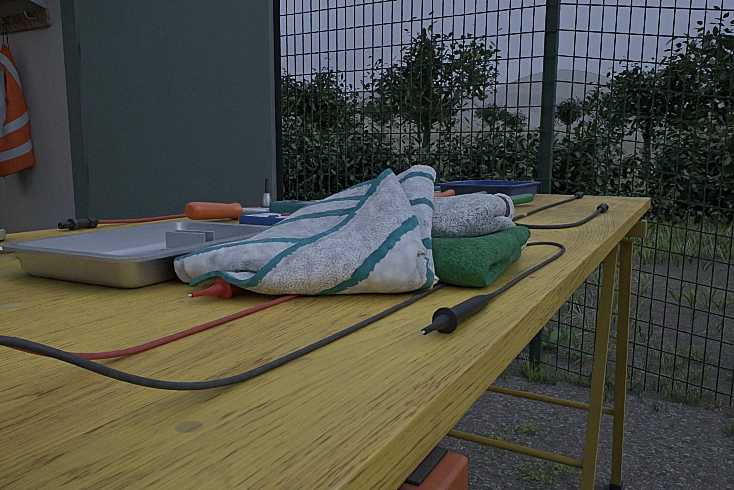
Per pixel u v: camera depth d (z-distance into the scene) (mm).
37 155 3573
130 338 357
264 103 2911
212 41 2954
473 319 403
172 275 521
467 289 494
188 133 3076
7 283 510
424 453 266
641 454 1880
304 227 518
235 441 229
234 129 2985
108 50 3162
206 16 2945
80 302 445
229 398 269
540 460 1840
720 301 3559
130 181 3239
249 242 492
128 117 3182
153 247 683
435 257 497
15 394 273
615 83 28682
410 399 269
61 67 3358
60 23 3312
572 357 2797
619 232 959
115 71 3167
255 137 2954
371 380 292
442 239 510
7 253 667
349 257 455
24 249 511
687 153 8048
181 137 3093
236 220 1024
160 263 504
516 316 411
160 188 3182
